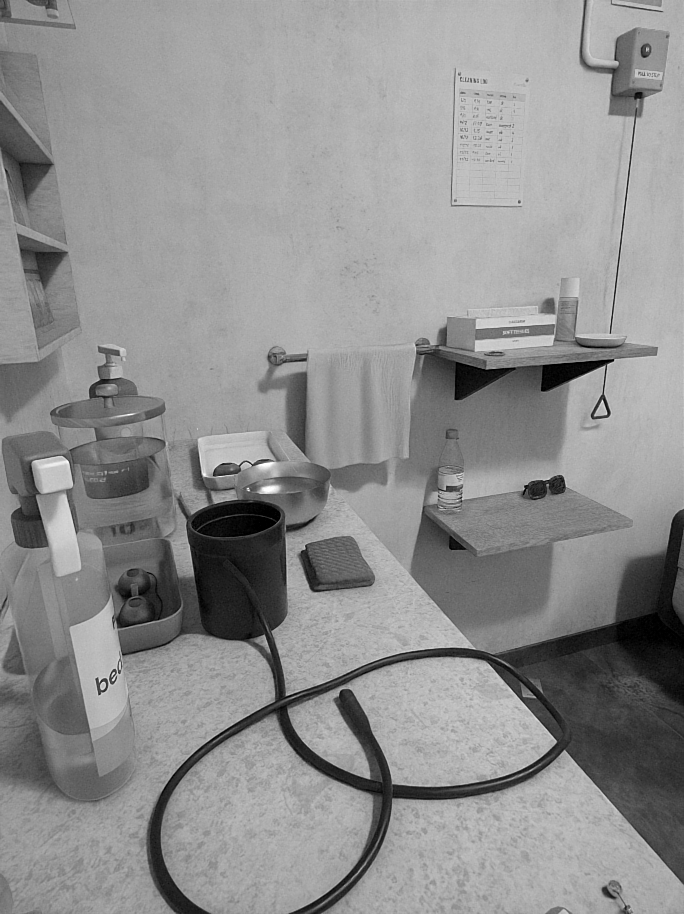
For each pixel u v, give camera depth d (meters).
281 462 0.776
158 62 1.025
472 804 0.333
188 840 0.315
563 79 1.276
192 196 1.103
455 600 1.605
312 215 1.185
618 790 1.329
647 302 1.526
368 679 0.438
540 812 0.327
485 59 1.209
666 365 1.610
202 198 1.110
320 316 1.251
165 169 1.076
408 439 1.325
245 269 1.173
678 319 1.577
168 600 0.549
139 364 1.159
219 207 1.124
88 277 1.085
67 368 1.118
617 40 1.285
